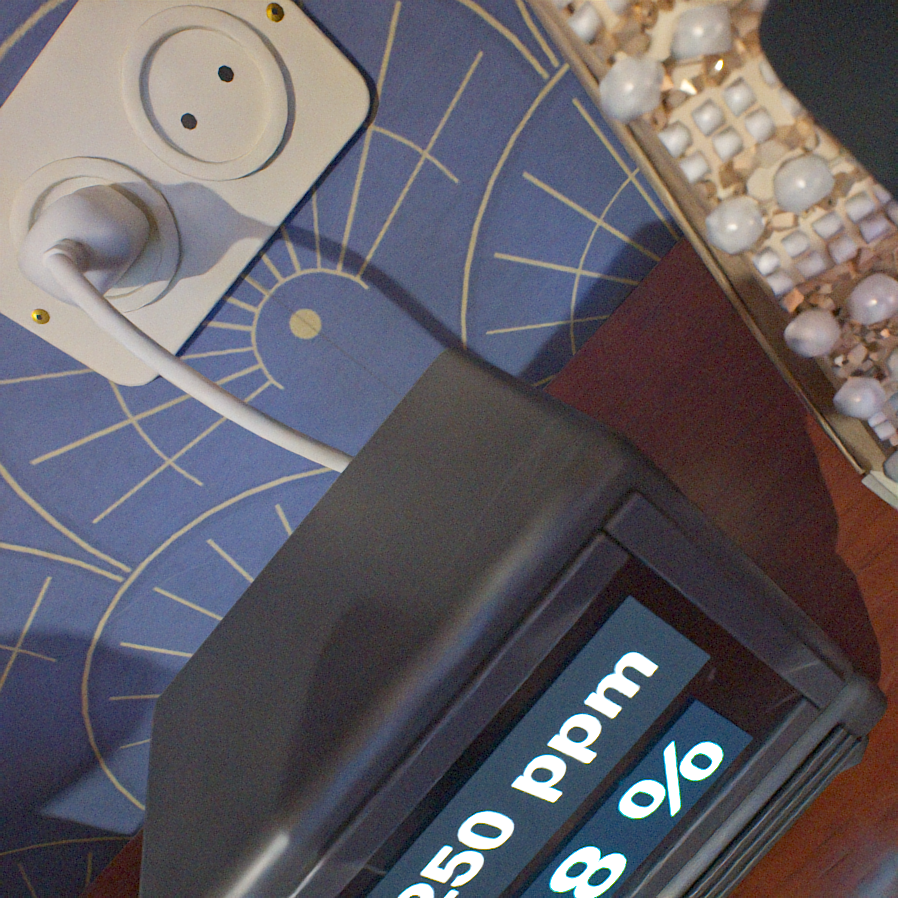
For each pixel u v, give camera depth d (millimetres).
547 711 76
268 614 102
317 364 253
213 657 108
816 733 107
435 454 92
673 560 74
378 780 72
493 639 70
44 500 243
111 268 177
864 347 78
